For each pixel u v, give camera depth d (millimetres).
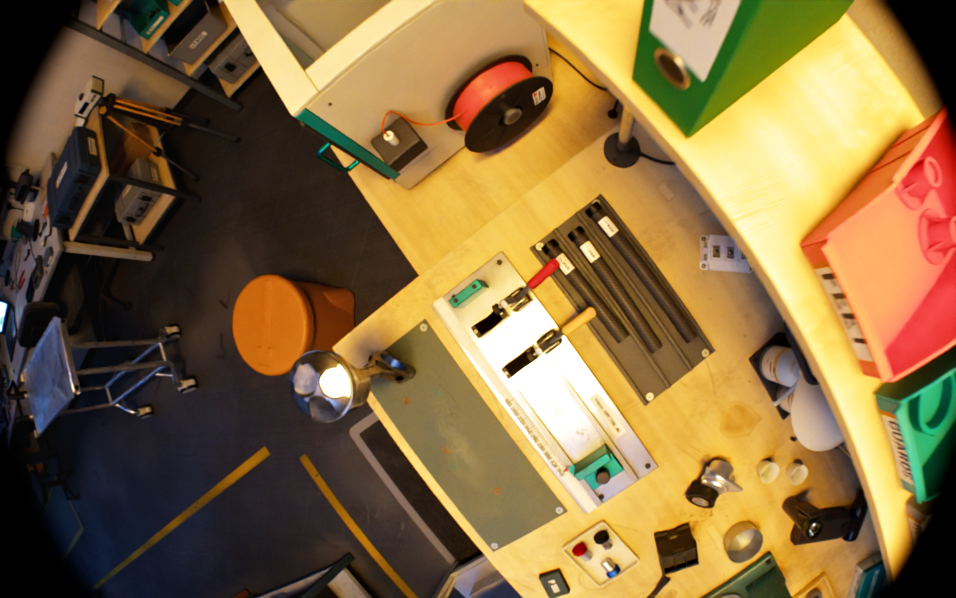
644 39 202
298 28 817
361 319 1857
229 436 2008
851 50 218
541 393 797
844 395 223
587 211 776
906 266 208
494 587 1459
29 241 1460
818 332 230
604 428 772
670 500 753
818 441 395
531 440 798
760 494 713
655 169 777
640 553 760
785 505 683
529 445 812
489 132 814
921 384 169
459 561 1729
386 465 1817
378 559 1826
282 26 797
